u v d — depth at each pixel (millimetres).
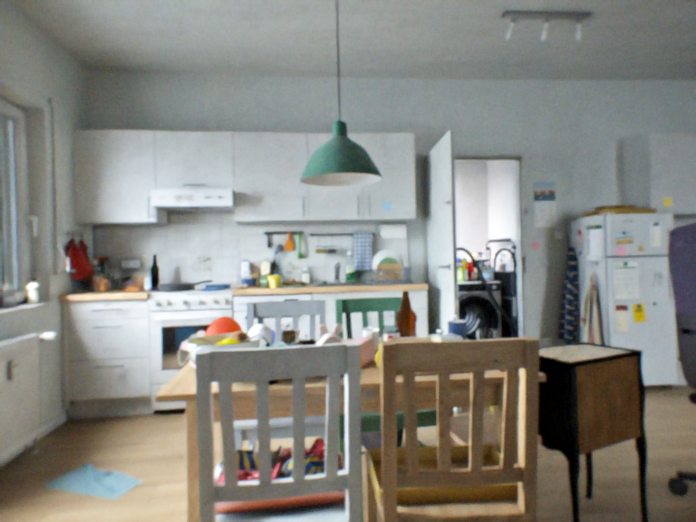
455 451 1616
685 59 4193
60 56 3616
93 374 3523
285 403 1526
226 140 3882
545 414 1948
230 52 3771
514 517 1283
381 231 4264
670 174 4319
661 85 4673
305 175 1787
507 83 4501
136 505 2291
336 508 1324
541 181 4535
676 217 4678
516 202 4622
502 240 5186
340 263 4002
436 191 3928
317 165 1755
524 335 4523
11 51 2995
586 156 4587
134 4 3066
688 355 2318
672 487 2309
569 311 4302
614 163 4618
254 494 1218
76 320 3592
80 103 3921
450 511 1298
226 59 3900
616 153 4621
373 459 1598
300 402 1212
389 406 1233
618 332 3943
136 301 3558
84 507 2294
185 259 4155
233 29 3401
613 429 1953
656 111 4667
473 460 1266
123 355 3547
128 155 3796
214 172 3870
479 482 1267
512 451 1269
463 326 2083
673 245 2331
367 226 4337
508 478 1281
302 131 4283
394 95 4379
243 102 4225
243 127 4224
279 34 3486
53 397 3383
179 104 4164
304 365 1198
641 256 4036
